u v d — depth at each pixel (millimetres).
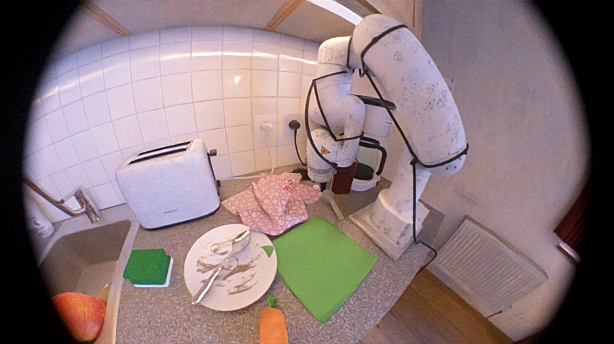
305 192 481
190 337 106
